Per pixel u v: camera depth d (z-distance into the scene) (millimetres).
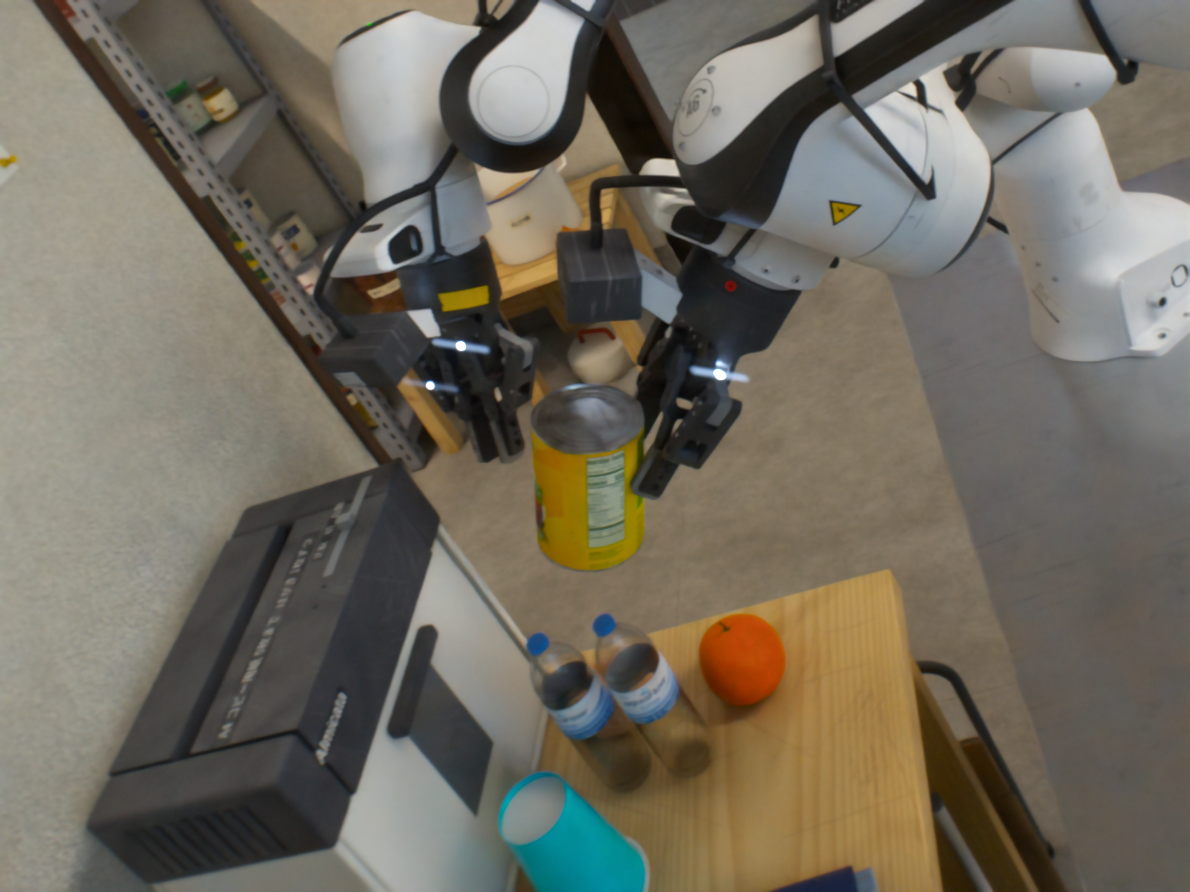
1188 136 2945
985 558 1091
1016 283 1378
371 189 951
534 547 2790
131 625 1048
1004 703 1961
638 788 1078
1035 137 1150
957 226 670
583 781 1110
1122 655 958
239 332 1321
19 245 1082
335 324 918
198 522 1165
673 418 815
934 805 1213
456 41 954
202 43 3195
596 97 3189
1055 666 976
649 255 3340
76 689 976
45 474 1021
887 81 579
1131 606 989
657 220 756
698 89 655
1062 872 1715
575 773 1122
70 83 1214
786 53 617
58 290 1105
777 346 2996
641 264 795
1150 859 829
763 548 2470
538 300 3448
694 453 802
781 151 618
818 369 2854
